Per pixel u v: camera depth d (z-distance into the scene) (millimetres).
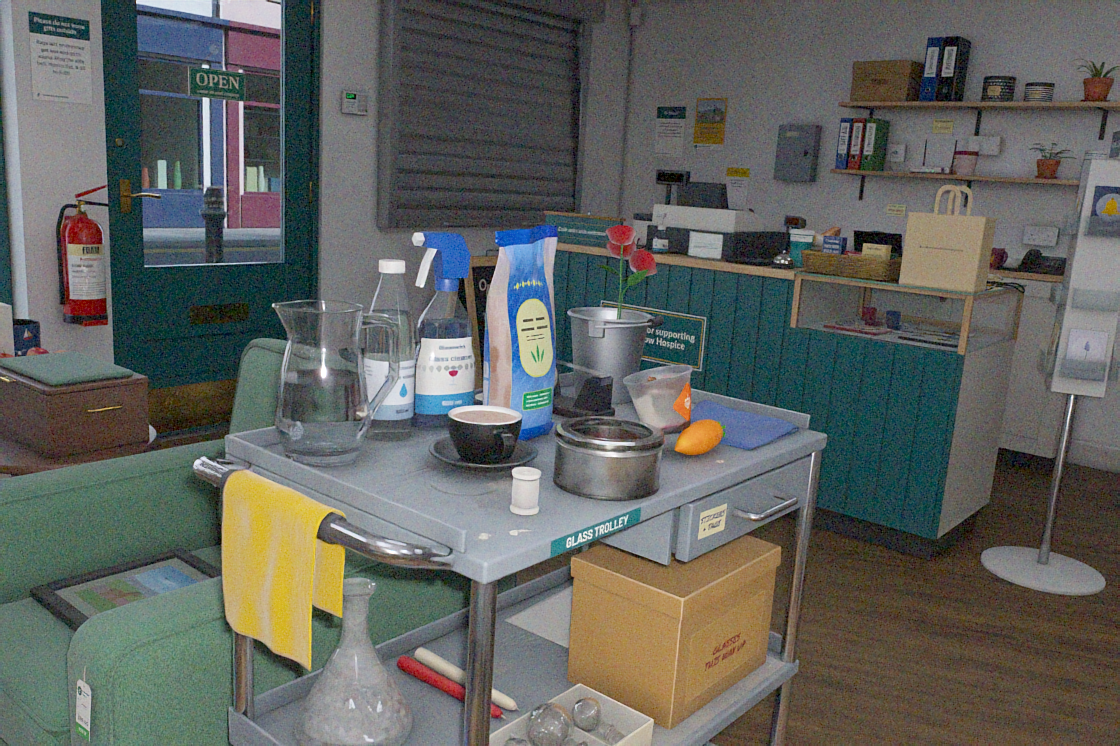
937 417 3128
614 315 1562
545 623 1526
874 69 4790
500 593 1565
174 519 1907
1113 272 2920
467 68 4888
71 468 1818
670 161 5852
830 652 2553
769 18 5322
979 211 4730
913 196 4929
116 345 3823
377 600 1503
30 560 1705
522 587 1598
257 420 1829
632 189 6059
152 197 3789
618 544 1189
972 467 3362
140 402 2123
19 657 1472
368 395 1204
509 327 1190
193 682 1273
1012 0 4521
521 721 1193
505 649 1439
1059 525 3683
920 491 3195
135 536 1852
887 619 2773
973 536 3503
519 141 5249
